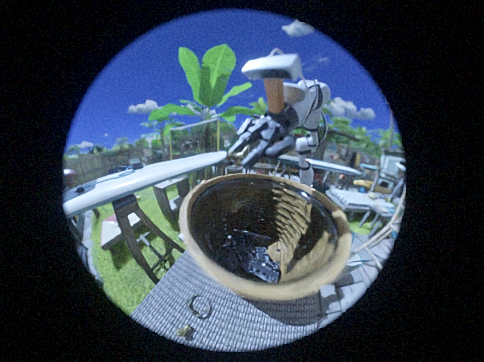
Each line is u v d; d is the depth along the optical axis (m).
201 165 0.622
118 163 2.314
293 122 0.142
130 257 0.416
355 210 0.738
